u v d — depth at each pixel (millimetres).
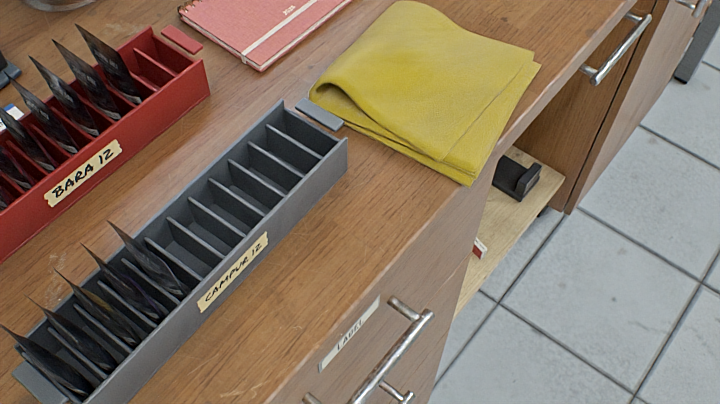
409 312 602
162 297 471
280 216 500
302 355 475
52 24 650
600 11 669
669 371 1328
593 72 759
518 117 594
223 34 629
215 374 466
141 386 458
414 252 546
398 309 606
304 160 540
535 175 1295
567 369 1329
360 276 508
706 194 1557
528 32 652
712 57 1798
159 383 462
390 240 525
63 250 517
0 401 453
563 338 1364
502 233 1283
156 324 482
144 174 556
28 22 652
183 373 466
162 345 453
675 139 1644
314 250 520
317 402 558
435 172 561
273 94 605
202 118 589
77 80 556
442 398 1295
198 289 455
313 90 580
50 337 454
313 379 557
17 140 500
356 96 568
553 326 1377
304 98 548
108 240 522
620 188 1563
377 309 599
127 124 539
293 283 505
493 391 1304
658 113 1688
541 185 1344
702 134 1654
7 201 499
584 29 655
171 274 433
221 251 515
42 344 451
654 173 1588
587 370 1328
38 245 519
